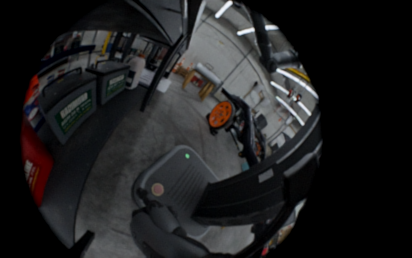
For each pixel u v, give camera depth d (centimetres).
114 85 39.7
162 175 33.1
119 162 48.4
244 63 264.4
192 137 102.3
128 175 47.0
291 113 175.3
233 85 389.6
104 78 27.5
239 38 157.3
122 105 46.5
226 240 36.4
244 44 172.5
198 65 162.3
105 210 27.4
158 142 73.5
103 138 30.9
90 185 30.3
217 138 140.3
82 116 25.7
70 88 12.4
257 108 436.7
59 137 14.0
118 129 60.3
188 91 217.4
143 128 73.6
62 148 16.4
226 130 142.9
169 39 23.4
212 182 43.9
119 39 32.0
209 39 229.7
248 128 94.2
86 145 24.8
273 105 355.1
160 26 10.7
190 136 101.3
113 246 13.5
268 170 15.6
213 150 111.5
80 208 18.3
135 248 18.8
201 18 132.1
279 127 303.7
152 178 30.4
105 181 37.2
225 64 314.0
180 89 191.7
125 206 35.1
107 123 35.4
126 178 45.3
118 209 31.9
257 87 313.6
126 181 44.3
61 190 9.1
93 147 26.4
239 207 15.7
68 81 12.1
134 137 64.3
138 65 44.8
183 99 159.3
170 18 8.5
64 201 7.8
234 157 141.6
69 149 18.8
